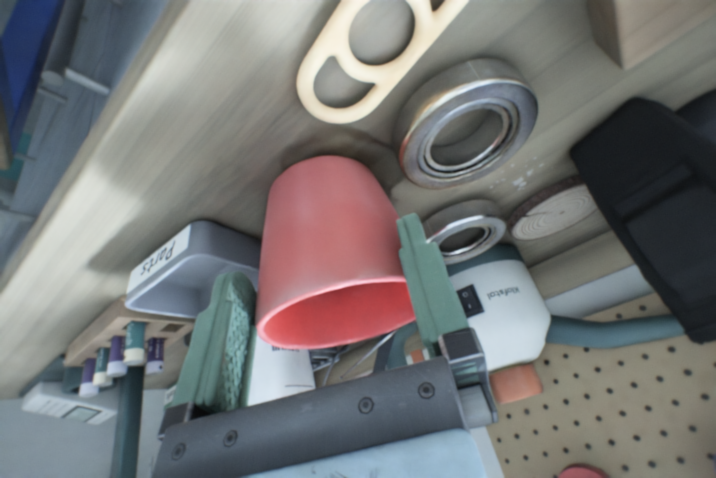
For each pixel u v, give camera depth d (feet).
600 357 1.393
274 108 0.605
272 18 0.484
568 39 0.627
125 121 0.562
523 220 1.128
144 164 0.641
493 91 0.583
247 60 0.524
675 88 0.811
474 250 1.148
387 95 0.637
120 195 0.691
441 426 0.293
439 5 0.522
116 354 1.050
